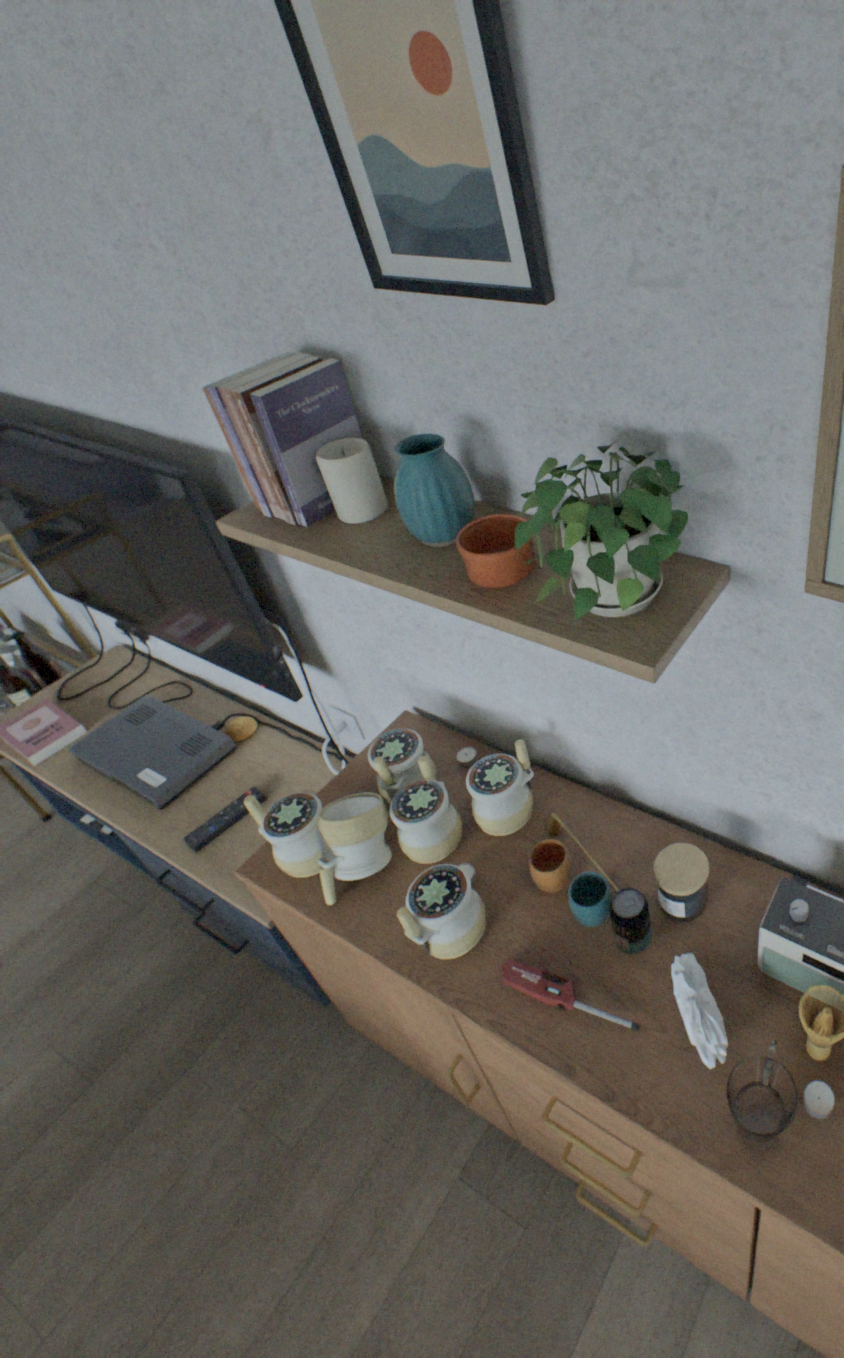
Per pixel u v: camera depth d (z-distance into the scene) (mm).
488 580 884
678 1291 1400
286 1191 1558
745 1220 939
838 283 632
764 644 951
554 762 1397
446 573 921
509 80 667
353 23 702
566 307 803
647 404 825
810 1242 853
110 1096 1721
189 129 920
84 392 1459
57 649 2528
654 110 642
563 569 749
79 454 1381
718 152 636
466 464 1030
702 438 815
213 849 1660
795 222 639
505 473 1002
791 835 1163
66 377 1459
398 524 1021
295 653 1516
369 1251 1473
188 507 1289
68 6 899
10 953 2014
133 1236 1514
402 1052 1490
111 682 2128
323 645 1596
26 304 1368
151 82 905
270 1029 1816
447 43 670
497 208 754
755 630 945
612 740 1255
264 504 1041
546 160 716
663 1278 1416
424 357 950
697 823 1277
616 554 771
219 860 1636
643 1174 1070
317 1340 1376
